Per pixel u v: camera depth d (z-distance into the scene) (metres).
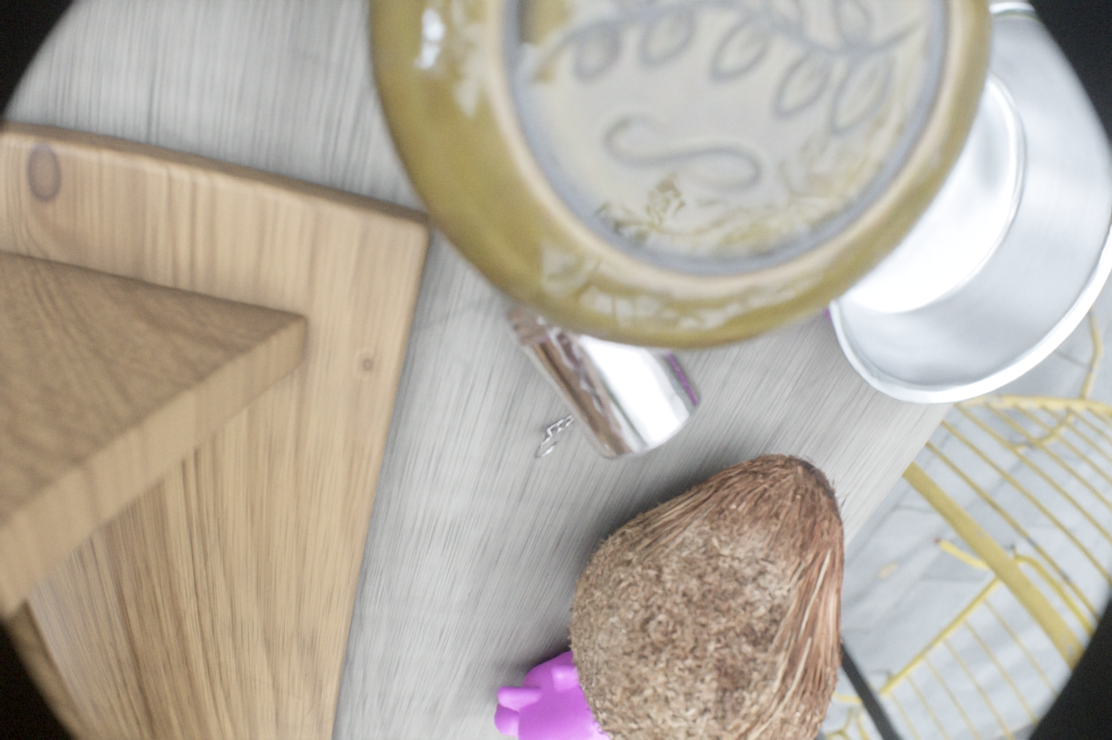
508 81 0.076
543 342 0.151
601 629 0.189
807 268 0.097
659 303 0.098
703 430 0.227
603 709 0.180
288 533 0.199
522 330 0.151
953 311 0.193
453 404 0.203
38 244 0.133
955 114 0.086
